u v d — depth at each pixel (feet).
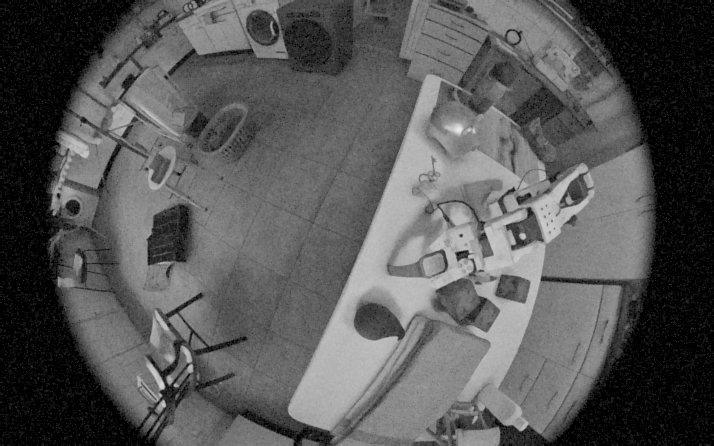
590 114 1.757
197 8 2.389
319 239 3.518
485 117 1.426
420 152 1.283
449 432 0.517
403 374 0.773
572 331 1.397
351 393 0.883
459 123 0.977
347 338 0.988
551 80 1.988
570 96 2.058
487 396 0.743
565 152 3.656
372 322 0.824
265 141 3.991
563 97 1.967
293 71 4.648
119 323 2.067
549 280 2.834
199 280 3.200
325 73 4.504
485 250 0.573
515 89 3.710
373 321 0.826
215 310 3.072
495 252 0.533
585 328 1.128
